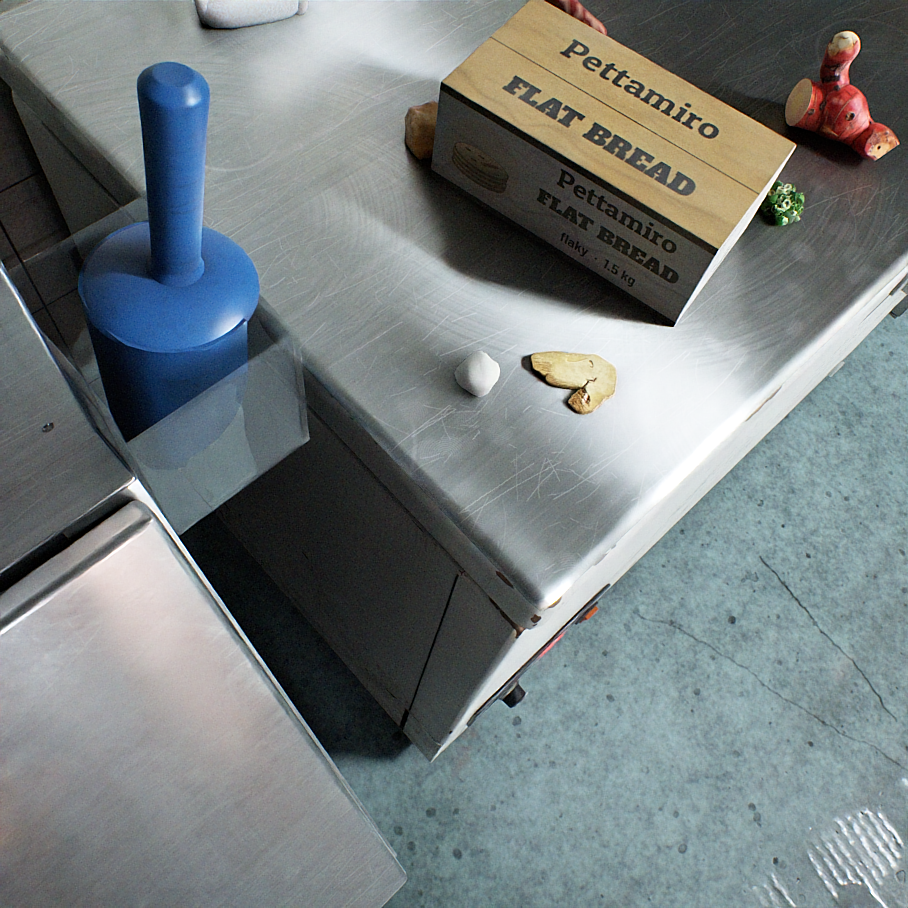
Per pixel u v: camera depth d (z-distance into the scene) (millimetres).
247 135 675
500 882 1238
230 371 453
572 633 1411
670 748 1347
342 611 1052
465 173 651
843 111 707
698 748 1352
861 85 780
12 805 406
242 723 482
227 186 651
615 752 1335
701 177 585
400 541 674
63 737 411
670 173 583
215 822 496
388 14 754
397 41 740
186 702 451
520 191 630
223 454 1023
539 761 1317
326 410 601
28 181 959
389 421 578
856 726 1395
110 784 439
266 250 629
